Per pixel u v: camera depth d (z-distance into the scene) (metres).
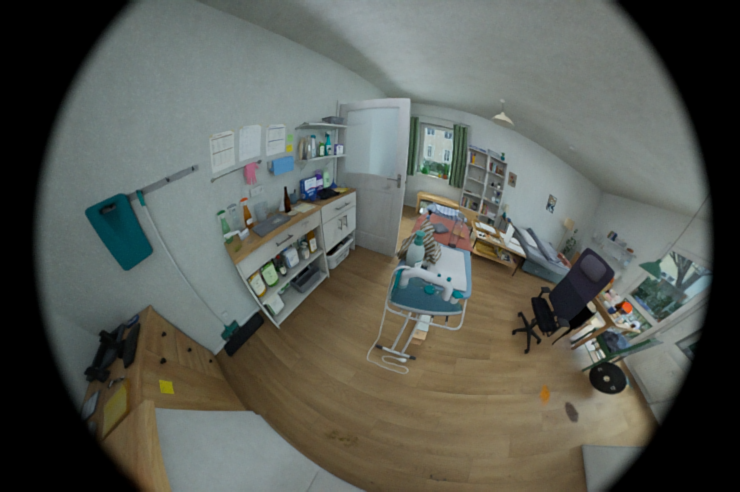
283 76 0.529
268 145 0.881
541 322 0.578
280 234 0.993
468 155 2.317
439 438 0.274
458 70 0.665
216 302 0.684
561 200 1.336
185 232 0.391
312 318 1.298
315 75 0.775
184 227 0.378
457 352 0.979
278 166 0.991
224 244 0.745
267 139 0.838
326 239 1.560
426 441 0.276
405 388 0.751
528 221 2.274
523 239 1.982
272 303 1.099
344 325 1.284
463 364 0.849
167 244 0.250
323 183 1.625
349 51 0.615
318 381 0.758
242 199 0.803
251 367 0.638
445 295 0.441
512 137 1.626
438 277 0.438
